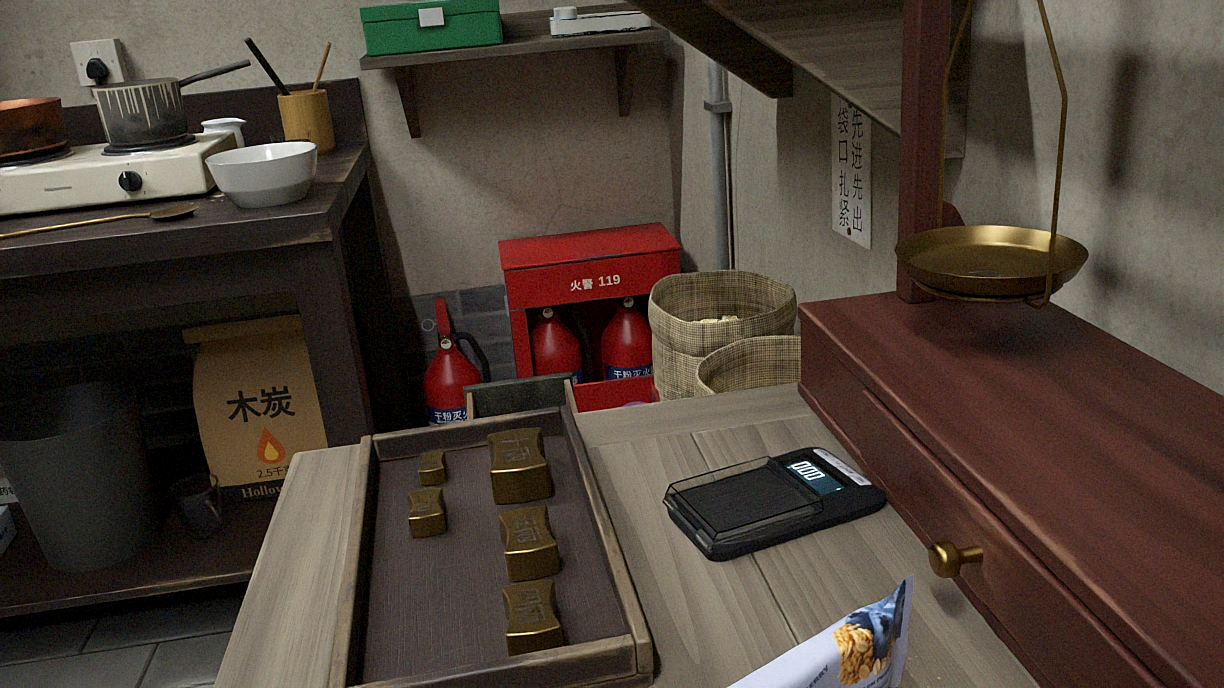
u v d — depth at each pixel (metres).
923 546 0.541
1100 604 0.376
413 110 1.955
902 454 0.550
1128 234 0.639
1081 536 0.411
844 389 0.642
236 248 1.397
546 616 0.467
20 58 1.886
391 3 1.958
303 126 1.847
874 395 0.590
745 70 1.252
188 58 1.935
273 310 2.143
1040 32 0.707
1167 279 0.607
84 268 1.373
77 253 1.364
